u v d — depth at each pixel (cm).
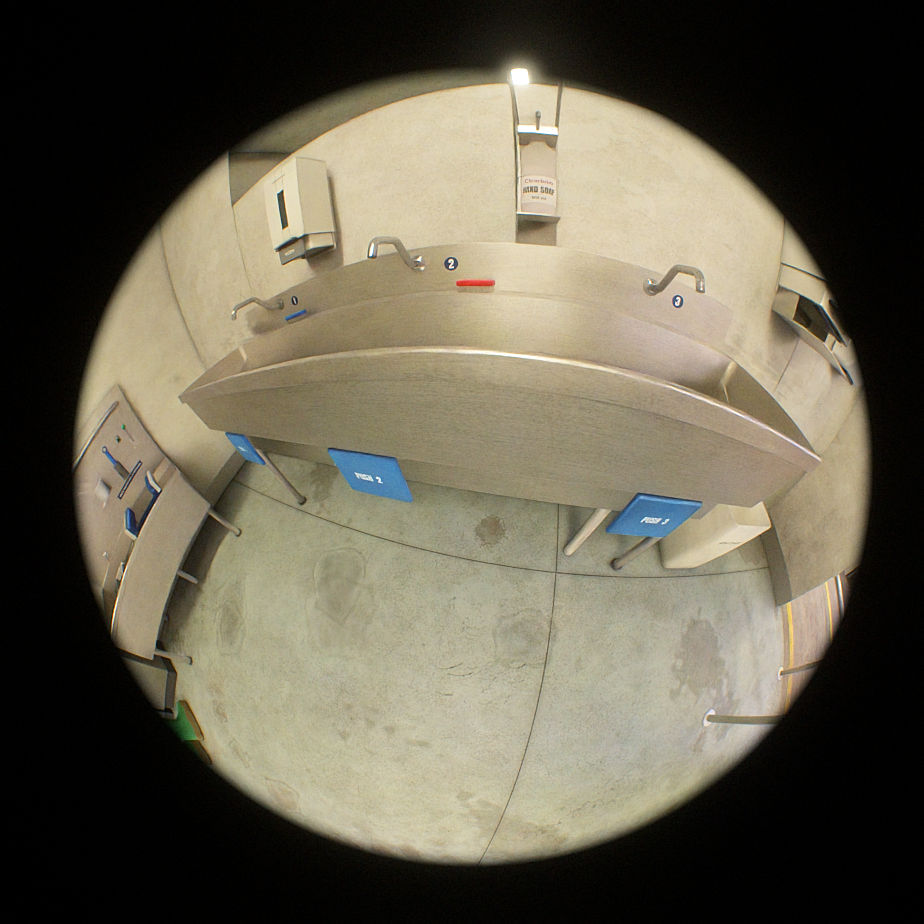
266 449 67.4
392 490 47.8
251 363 66.9
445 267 45.3
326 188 23.0
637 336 40.3
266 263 41.5
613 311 39.1
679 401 16.5
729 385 35.4
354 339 56.1
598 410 21.7
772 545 62.0
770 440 13.6
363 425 32.4
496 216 33.8
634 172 14.2
